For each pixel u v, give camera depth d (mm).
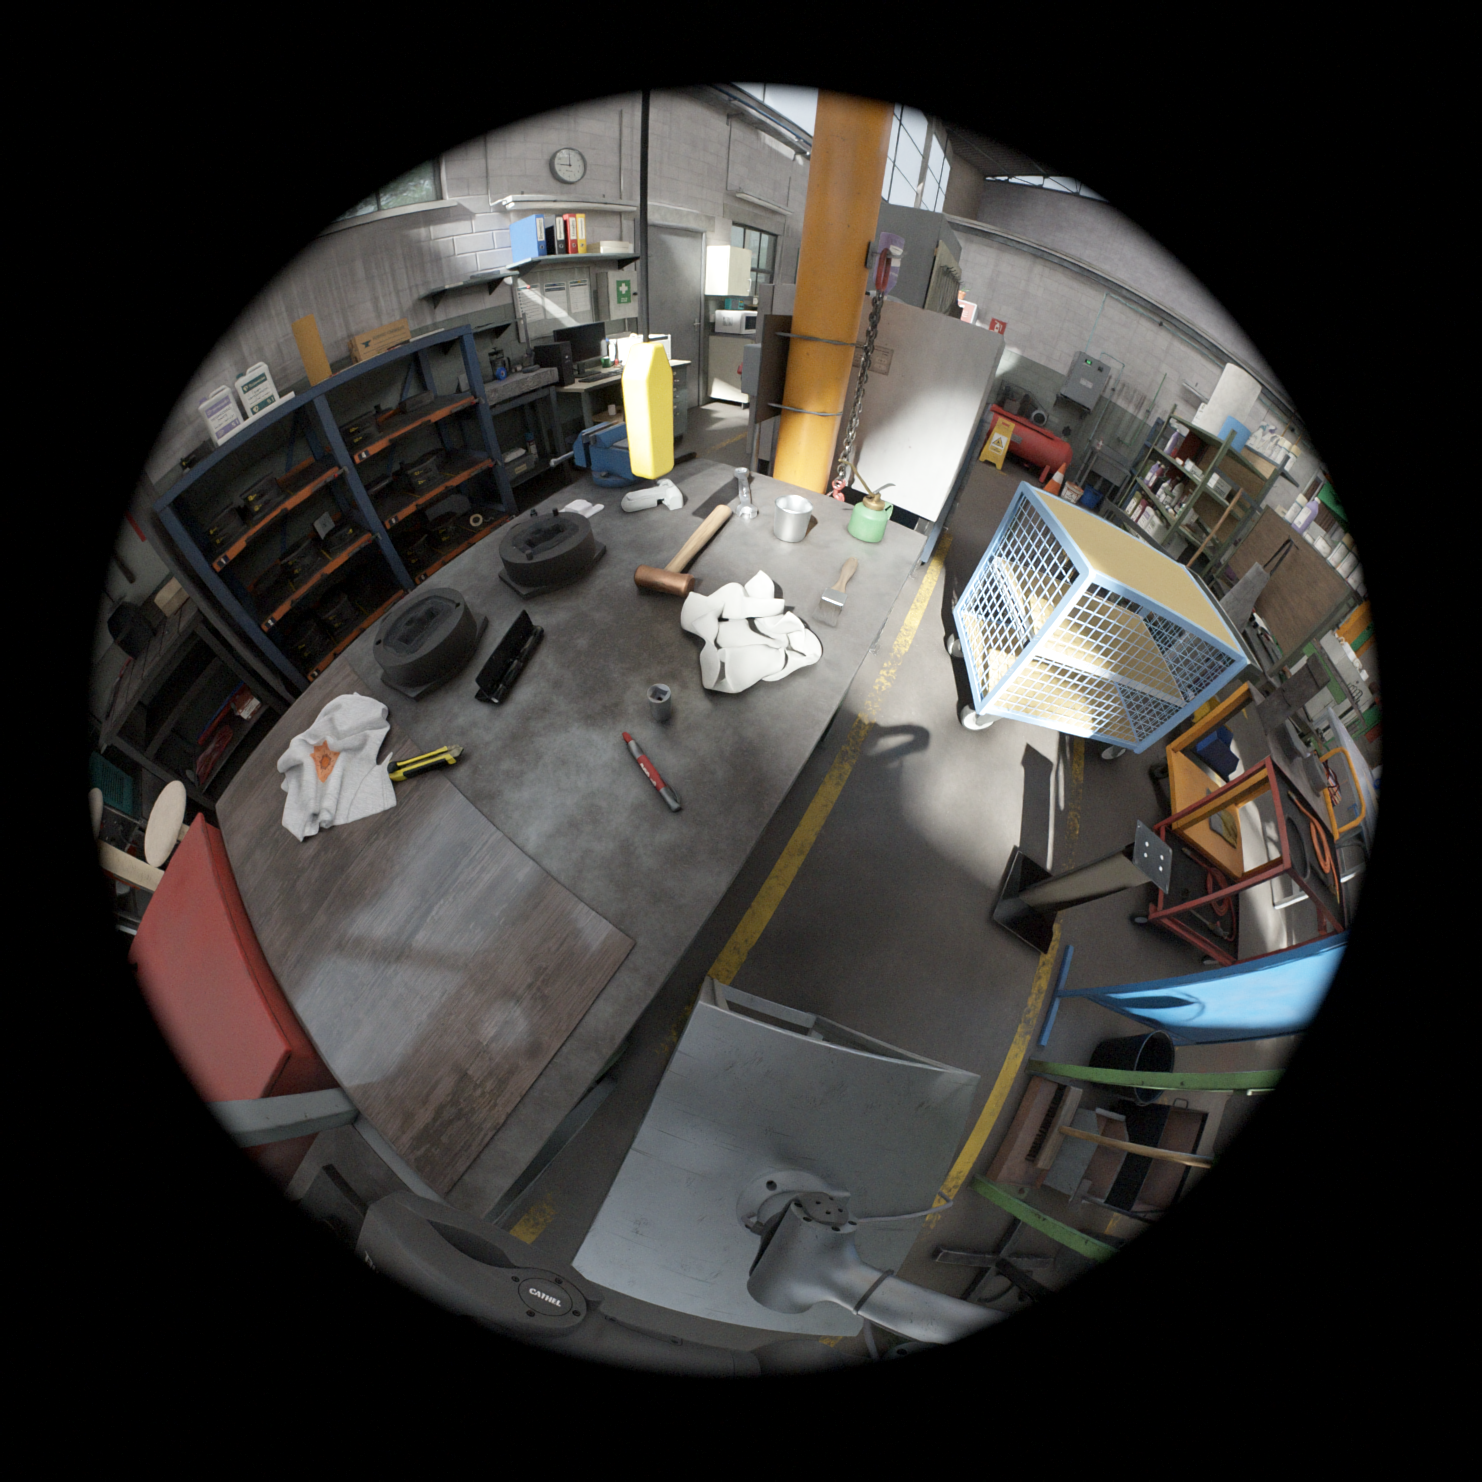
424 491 1621
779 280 3360
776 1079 345
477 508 2214
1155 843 748
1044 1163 617
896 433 1060
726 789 495
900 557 792
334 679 549
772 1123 317
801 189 2294
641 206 234
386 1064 271
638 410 476
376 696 538
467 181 674
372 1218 58
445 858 416
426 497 1614
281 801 417
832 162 308
